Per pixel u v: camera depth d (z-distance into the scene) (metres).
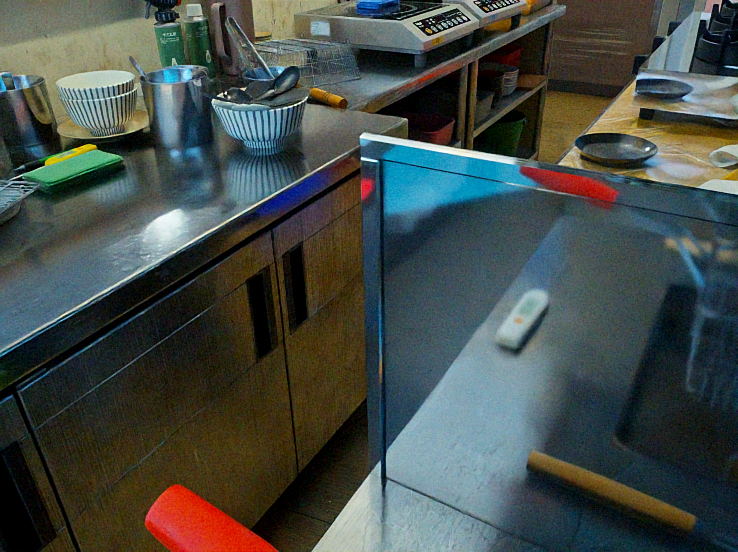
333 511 1.479
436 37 1.881
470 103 2.294
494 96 2.560
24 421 0.785
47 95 1.329
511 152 3.070
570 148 1.262
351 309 1.440
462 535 0.492
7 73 1.228
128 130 1.362
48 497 0.830
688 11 5.594
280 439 1.310
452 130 2.224
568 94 4.495
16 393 0.756
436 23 1.937
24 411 0.770
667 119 1.357
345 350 1.465
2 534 0.822
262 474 1.282
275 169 1.170
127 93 1.294
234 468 1.190
